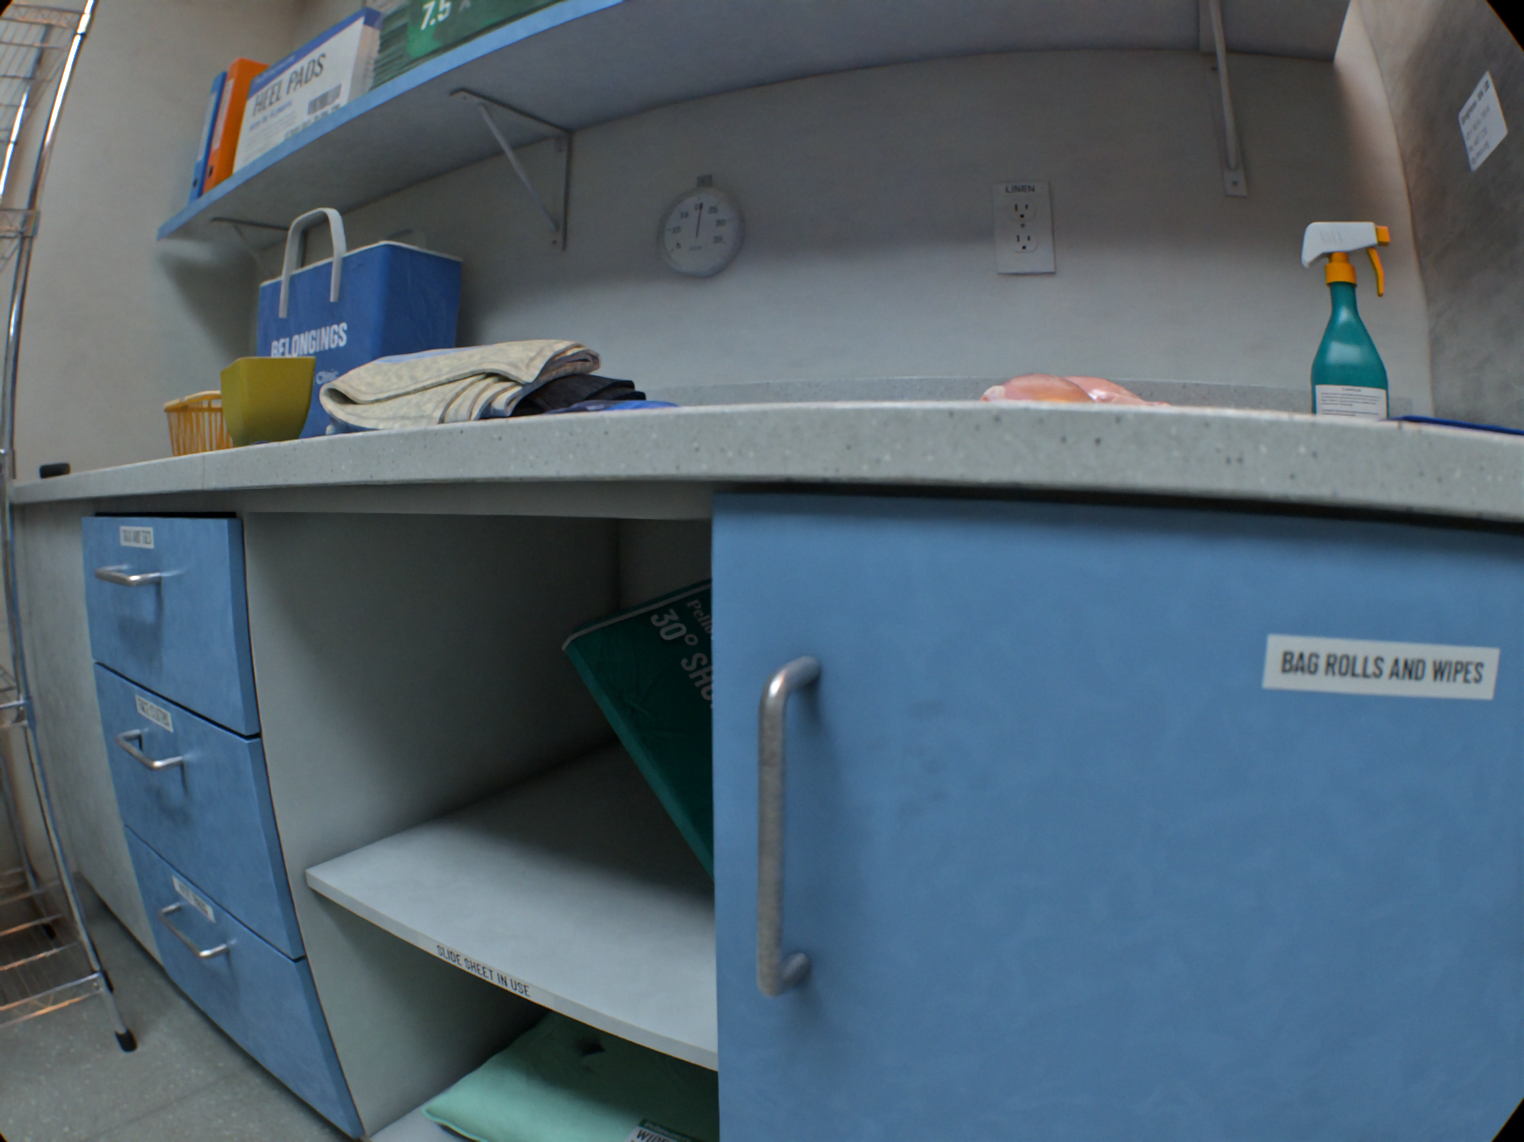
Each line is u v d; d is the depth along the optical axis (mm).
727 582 408
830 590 384
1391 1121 259
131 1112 740
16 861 1089
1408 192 647
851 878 394
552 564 1039
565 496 472
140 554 747
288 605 697
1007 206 882
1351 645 278
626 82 981
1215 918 312
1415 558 261
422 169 1240
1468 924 247
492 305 1252
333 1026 717
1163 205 802
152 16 1137
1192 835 317
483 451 458
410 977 825
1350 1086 274
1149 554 318
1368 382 570
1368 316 704
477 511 506
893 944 387
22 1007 853
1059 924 348
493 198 1235
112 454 1333
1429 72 466
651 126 1089
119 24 1066
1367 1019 273
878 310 976
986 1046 369
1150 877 327
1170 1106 323
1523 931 229
